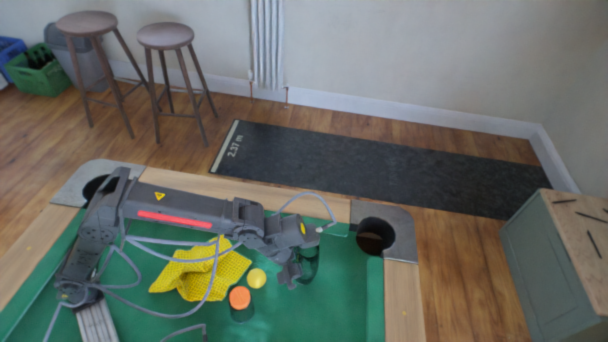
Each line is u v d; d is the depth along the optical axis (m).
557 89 2.388
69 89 2.662
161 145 2.307
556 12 2.029
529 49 2.212
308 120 2.642
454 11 2.106
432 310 1.656
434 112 2.655
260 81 2.582
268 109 2.699
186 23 2.419
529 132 2.664
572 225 1.523
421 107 2.647
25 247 0.844
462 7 2.083
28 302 0.757
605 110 2.026
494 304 1.705
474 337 1.582
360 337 0.799
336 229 0.961
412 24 2.200
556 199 1.630
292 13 2.259
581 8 1.995
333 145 2.452
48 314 0.776
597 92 2.109
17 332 0.745
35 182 1.997
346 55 2.425
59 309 0.755
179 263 0.877
